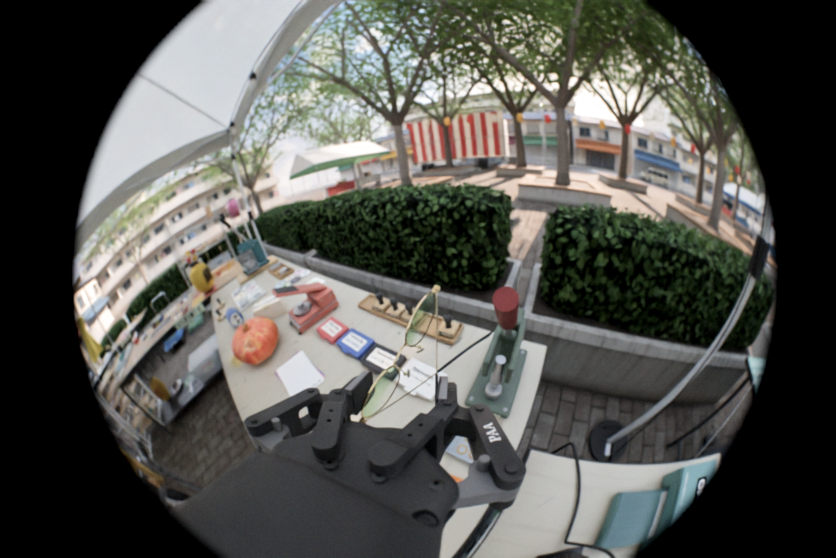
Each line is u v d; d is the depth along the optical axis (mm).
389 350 483
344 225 1259
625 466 136
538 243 2395
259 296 809
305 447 61
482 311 944
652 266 449
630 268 500
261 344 453
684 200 4039
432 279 1118
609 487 120
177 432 482
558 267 713
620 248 528
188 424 609
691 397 341
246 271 1019
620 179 5927
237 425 780
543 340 836
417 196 917
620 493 90
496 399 334
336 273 1555
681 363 397
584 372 777
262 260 1140
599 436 566
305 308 611
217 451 550
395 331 558
